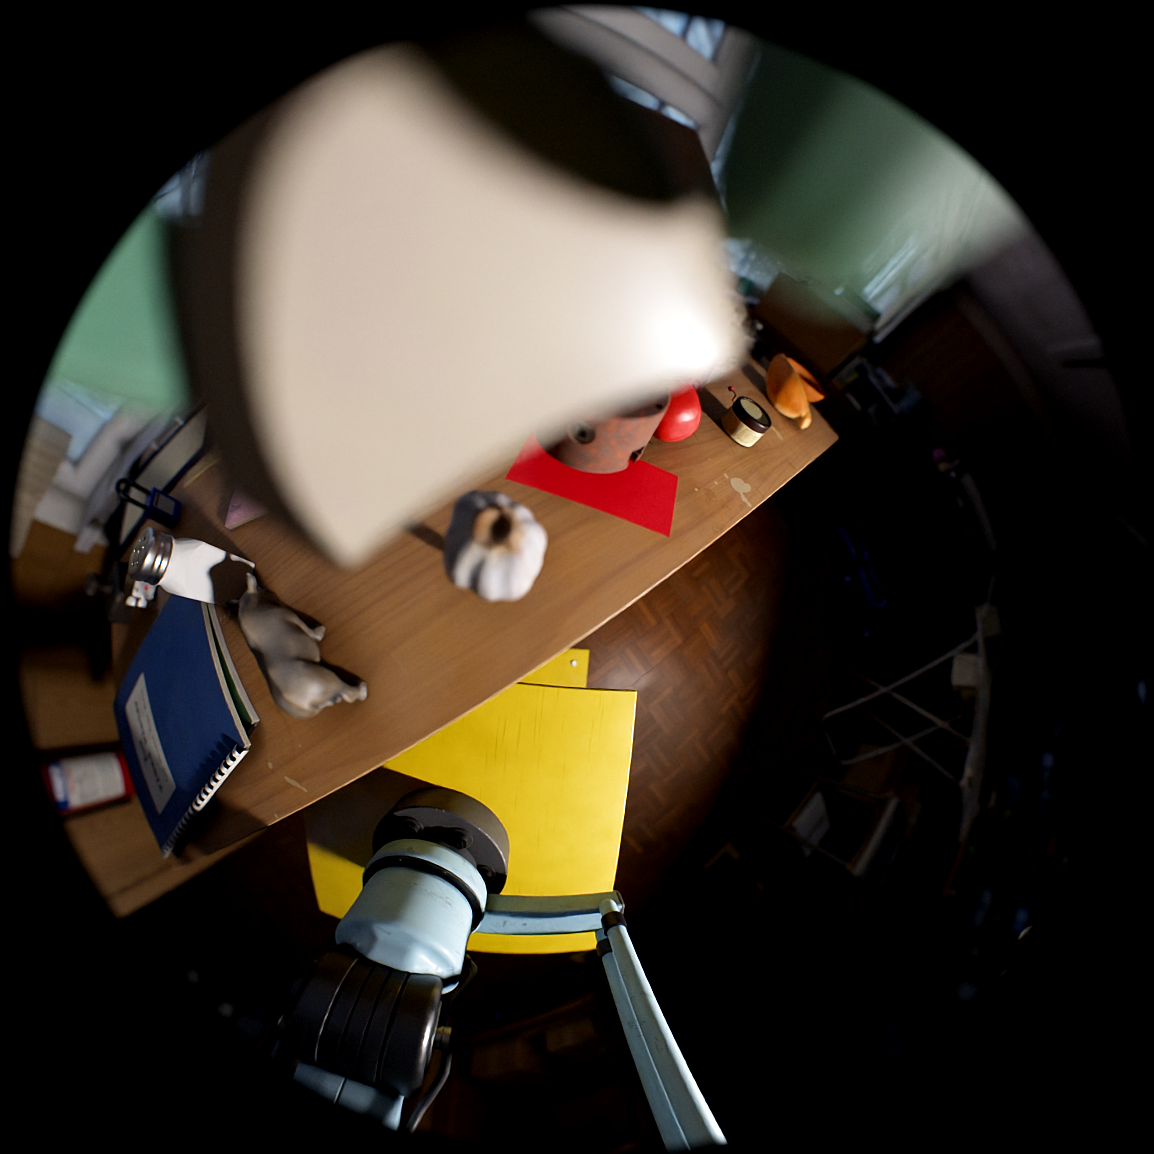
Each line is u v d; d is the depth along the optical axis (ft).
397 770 0.727
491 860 0.588
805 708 3.278
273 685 0.265
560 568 0.624
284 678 0.279
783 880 2.332
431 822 0.591
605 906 0.476
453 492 0.623
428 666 0.507
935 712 4.495
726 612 3.404
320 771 0.370
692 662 3.111
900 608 4.897
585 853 0.763
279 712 0.378
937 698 4.709
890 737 3.606
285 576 0.466
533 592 0.597
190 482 0.395
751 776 2.822
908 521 6.841
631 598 0.639
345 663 0.461
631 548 0.676
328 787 0.364
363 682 0.453
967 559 3.024
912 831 1.630
